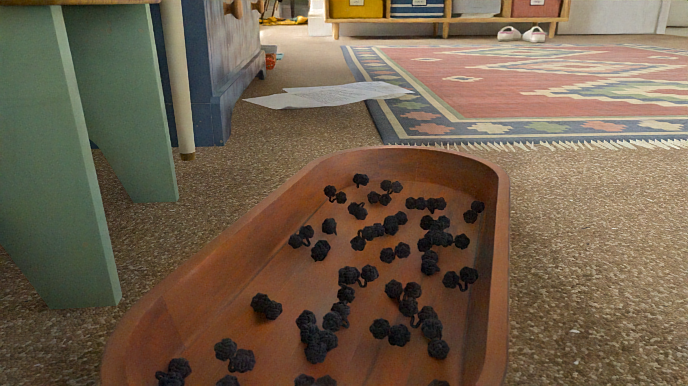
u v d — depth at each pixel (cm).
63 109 34.8
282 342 30.8
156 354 27.7
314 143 86.5
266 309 32.4
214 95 83.6
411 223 47.2
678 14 446.0
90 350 35.4
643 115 104.2
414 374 28.2
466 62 194.0
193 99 82.6
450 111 108.6
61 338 36.6
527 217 56.8
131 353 25.1
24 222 37.3
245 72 114.0
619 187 65.8
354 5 308.1
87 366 33.8
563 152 81.0
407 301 31.9
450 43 286.9
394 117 103.0
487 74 162.5
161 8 69.6
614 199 61.8
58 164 36.1
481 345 26.0
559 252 48.9
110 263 39.8
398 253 39.6
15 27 32.8
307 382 26.0
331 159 55.1
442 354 28.5
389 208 50.6
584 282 43.7
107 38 54.4
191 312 31.3
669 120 99.7
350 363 29.0
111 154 58.7
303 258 40.9
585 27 349.2
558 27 347.0
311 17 345.4
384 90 133.3
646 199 61.8
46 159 35.9
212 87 82.5
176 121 75.3
